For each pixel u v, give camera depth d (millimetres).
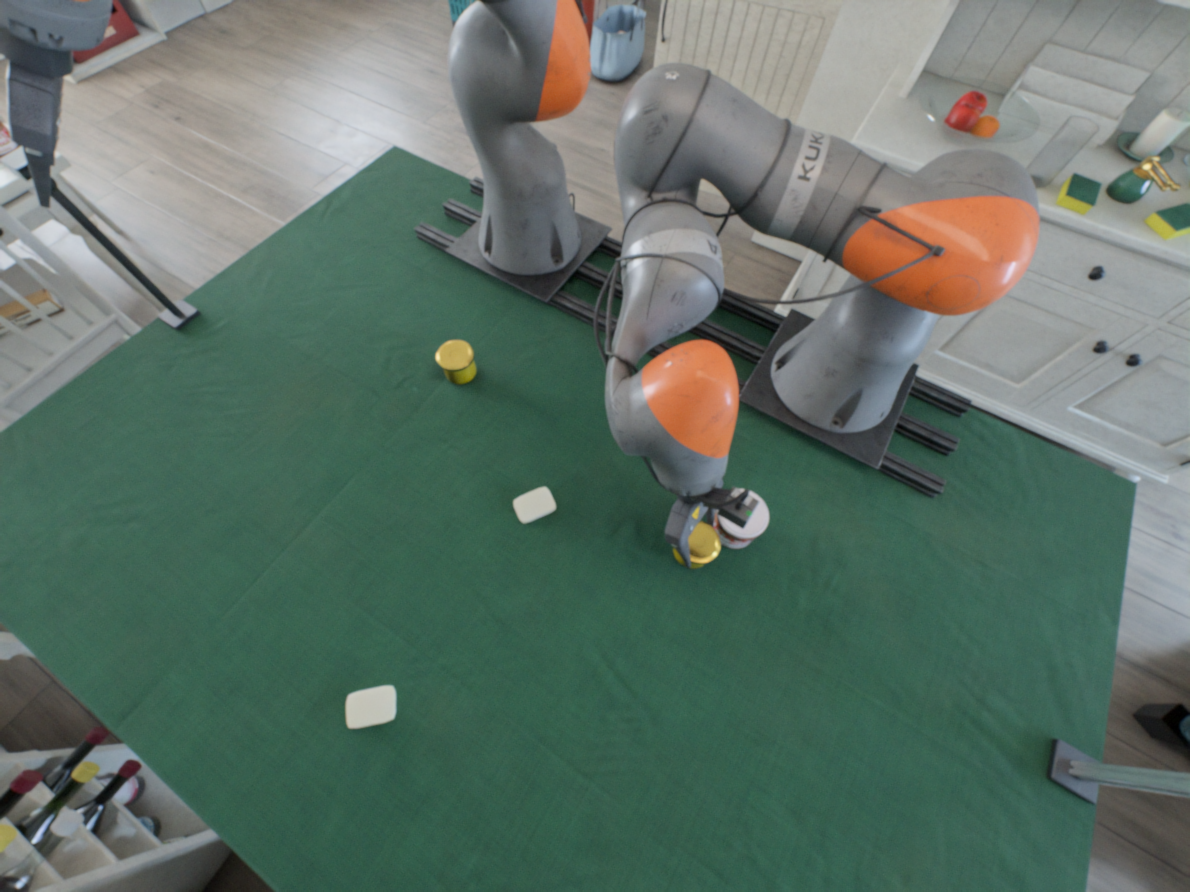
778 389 974
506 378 1028
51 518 871
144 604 809
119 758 1207
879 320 787
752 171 643
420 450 948
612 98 2805
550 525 885
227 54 2928
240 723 735
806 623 818
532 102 827
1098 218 1228
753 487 928
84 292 1351
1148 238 1198
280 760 715
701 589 840
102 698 746
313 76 2841
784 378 959
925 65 1512
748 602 832
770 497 919
